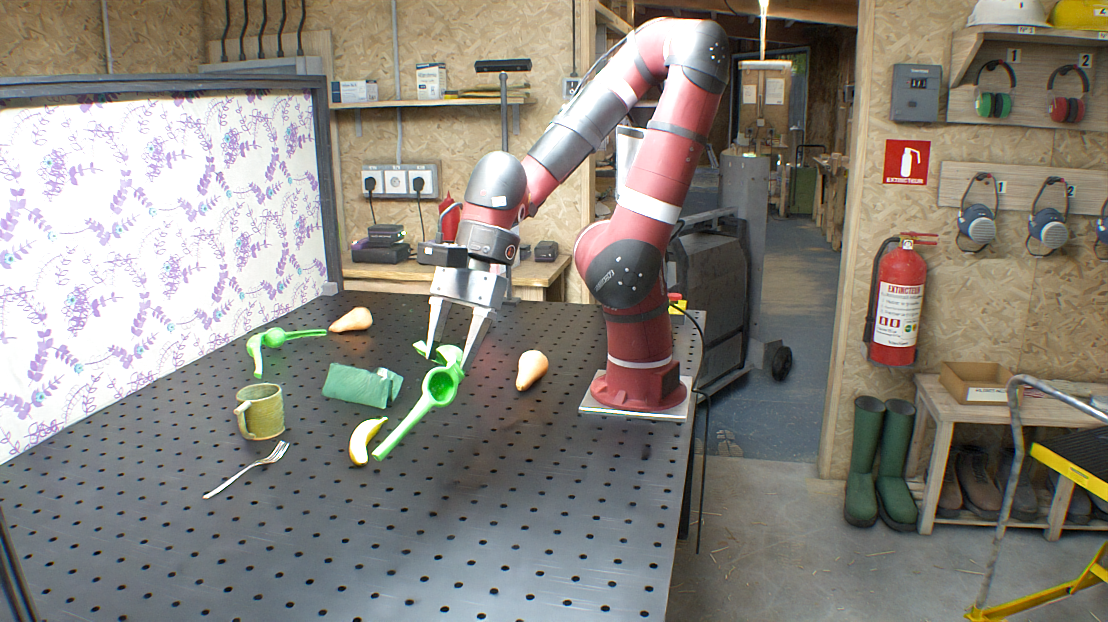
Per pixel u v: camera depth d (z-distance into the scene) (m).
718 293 3.064
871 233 2.342
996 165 2.158
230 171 1.852
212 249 1.798
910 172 2.250
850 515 2.332
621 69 1.243
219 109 1.784
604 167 5.656
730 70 13.685
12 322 1.230
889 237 2.331
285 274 2.125
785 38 11.140
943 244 2.293
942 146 2.206
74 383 1.387
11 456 1.227
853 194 2.318
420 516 1.087
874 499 2.348
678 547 2.258
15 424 1.238
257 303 2.007
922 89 2.108
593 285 1.225
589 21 2.370
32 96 1.190
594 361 1.726
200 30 2.687
